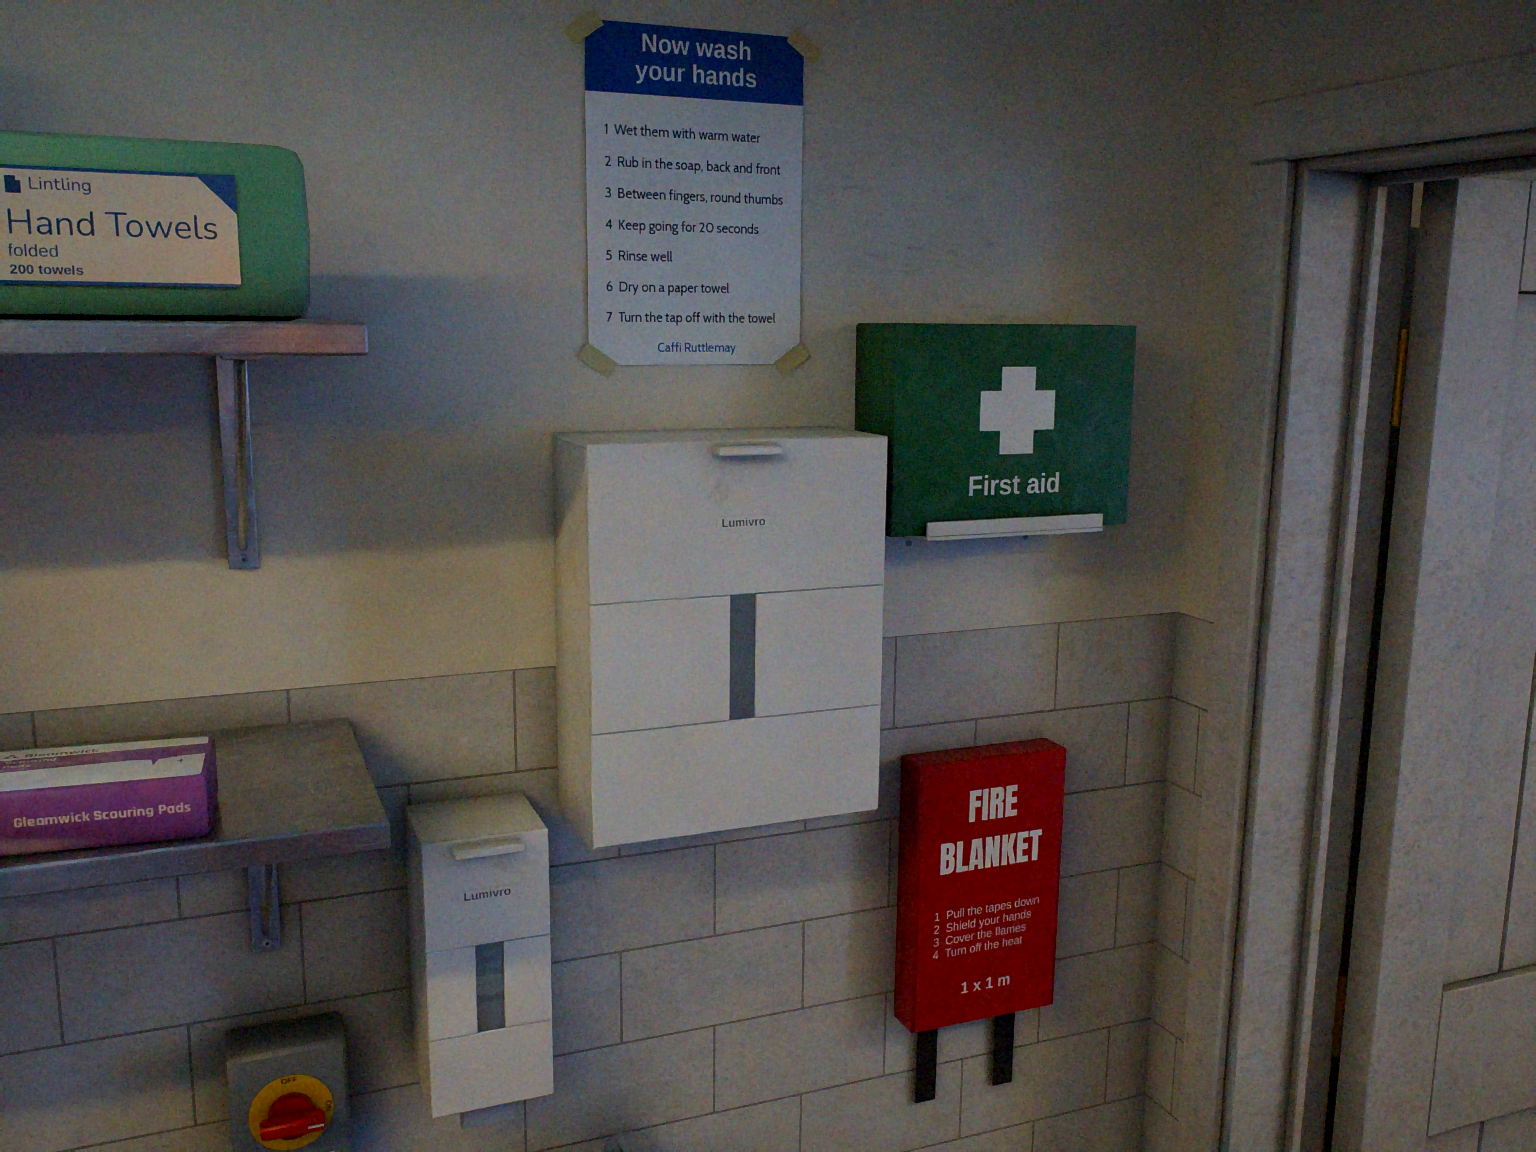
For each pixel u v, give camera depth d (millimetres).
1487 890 1597
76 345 868
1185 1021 1620
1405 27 1246
